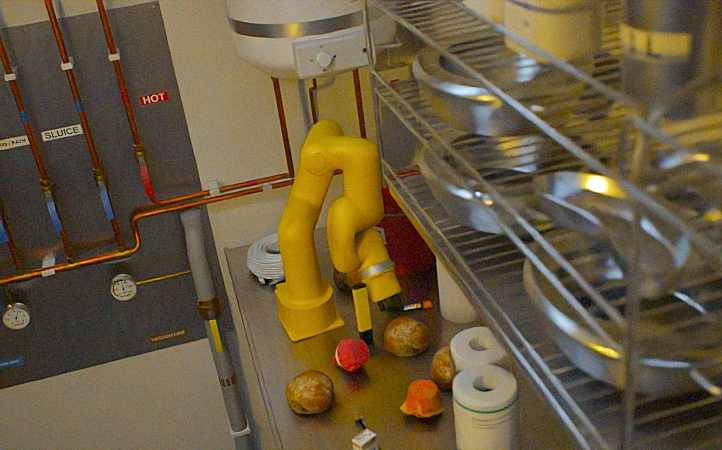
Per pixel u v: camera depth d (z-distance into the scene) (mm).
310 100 2183
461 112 1200
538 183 1002
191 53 2066
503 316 1065
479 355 1463
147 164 2104
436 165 1356
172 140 2150
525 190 1241
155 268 2302
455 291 1848
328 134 1748
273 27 1728
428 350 1816
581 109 1278
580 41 944
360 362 1752
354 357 1744
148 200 2207
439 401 1611
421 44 2152
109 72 2032
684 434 948
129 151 2134
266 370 1824
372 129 2285
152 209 2222
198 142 2175
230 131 2184
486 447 1395
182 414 2553
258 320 1997
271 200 2304
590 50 955
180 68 2076
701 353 875
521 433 1563
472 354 1468
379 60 2201
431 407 1602
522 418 1598
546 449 1520
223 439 2637
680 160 1020
